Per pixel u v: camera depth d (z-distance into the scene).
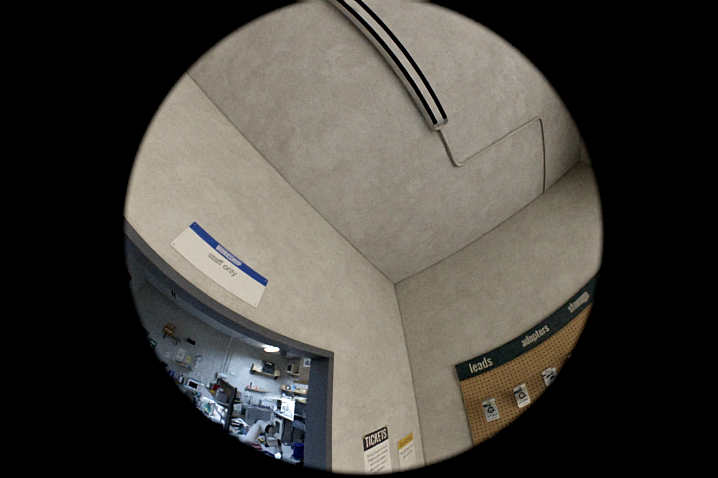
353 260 1.178
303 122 0.742
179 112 0.326
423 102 0.640
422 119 0.753
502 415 0.340
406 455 0.338
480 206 1.113
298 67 0.541
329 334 0.606
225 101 0.568
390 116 0.748
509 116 0.664
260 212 0.637
